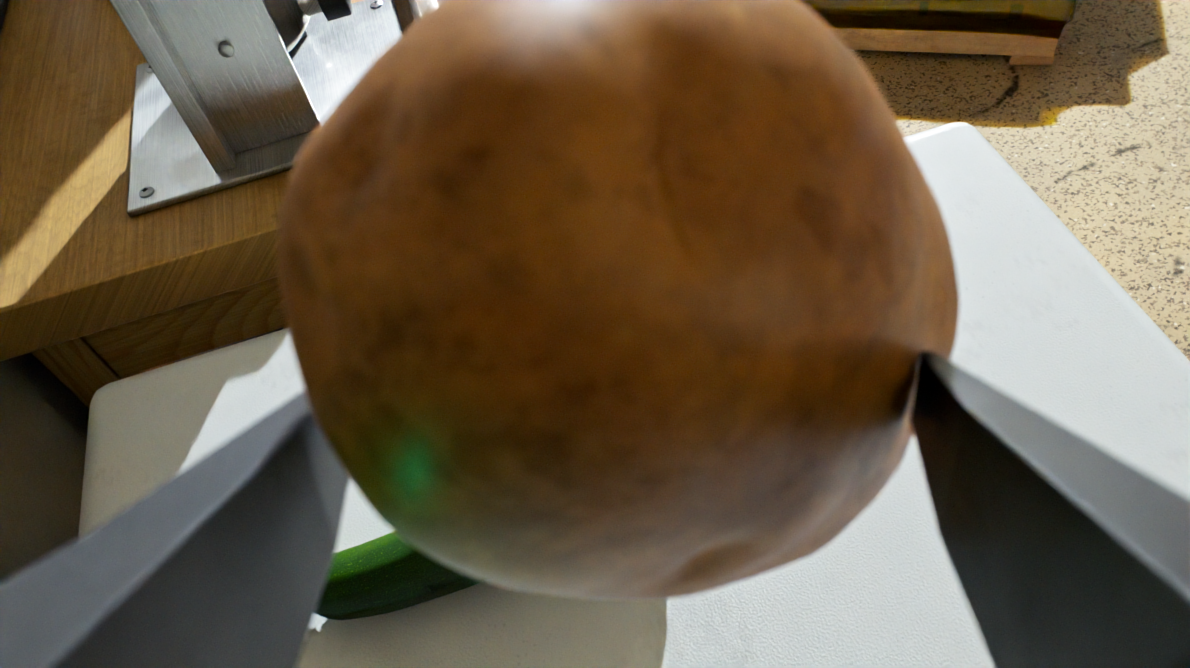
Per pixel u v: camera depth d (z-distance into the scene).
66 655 0.065
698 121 0.075
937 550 0.437
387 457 0.079
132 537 0.079
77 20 0.818
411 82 0.075
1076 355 0.492
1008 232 0.552
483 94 0.070
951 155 0.599
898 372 0.102
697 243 0.074
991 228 0.556
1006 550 0.089
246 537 0.088
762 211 0.076
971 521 0.096
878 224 0.087
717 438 0.081
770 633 0.424
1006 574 0.090
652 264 0.072
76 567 0.075
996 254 0.543
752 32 0.080
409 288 0.072
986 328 0.511
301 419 0.100
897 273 0.091
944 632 0.413
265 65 0.607
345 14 0.646
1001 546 0.090
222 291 0.634
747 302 0.076
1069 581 0.079
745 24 0.080
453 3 0.079
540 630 0.441
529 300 0.070
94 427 0.562
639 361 0.073
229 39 0.587
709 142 0.075
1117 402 0.471
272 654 0.094
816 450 0.091
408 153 0.072
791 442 0.087
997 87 1.925
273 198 0.624
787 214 0.077
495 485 0.078
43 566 0.076
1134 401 0.470
